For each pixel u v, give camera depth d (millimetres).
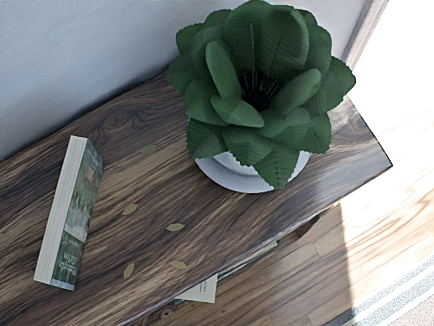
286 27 555
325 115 614
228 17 596
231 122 568
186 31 651
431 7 1867
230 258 762
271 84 694
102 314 742
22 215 774
